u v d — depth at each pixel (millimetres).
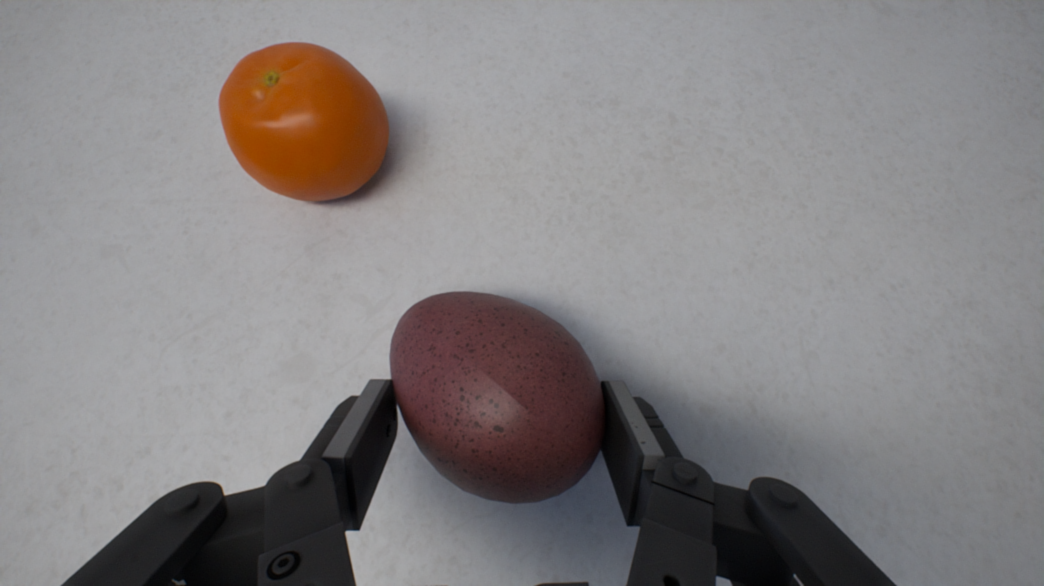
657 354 160
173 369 165
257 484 150
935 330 159
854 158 185
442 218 182
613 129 195
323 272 176
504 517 143
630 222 179
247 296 174
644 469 94
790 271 169
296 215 186
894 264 168
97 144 202
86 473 153
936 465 144
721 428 150
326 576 57
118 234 186
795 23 212
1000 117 189
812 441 148
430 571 139
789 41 208
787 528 74
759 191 181
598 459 148
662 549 64
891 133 189
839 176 182
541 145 193
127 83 215
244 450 154
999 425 147
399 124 200
